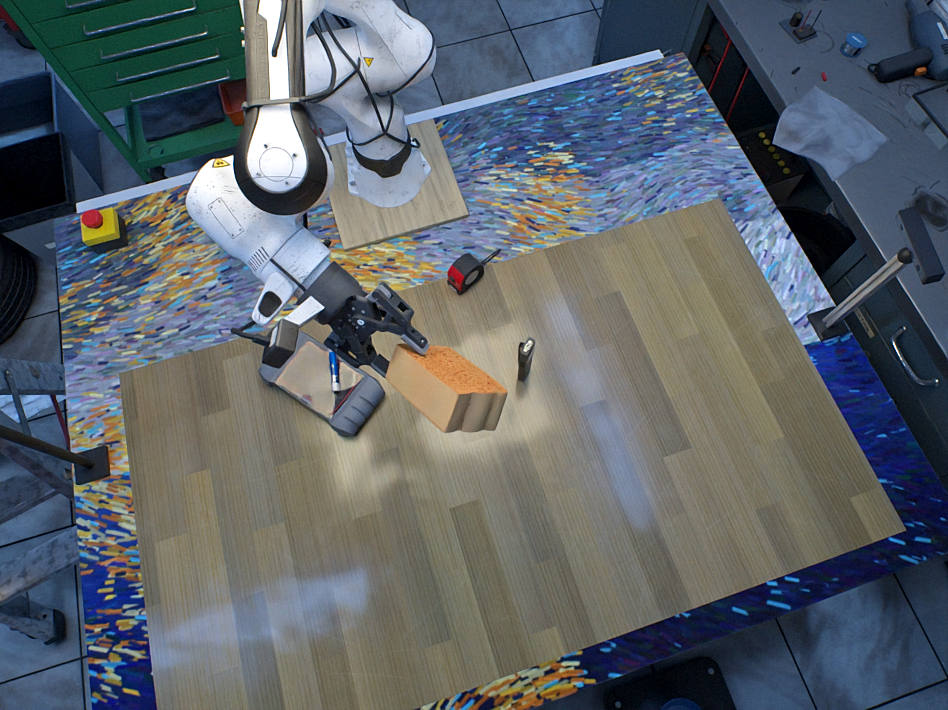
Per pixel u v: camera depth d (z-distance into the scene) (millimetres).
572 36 2774
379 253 1355
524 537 1128
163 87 2021
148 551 1129
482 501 1153
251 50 671
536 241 1360
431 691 1038
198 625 1082
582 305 1299
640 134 1464
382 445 1196
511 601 1088
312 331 1288
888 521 1127
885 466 1165
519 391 1232
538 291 1313
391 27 1025
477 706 1029
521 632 1069
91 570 1119
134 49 1844
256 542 1132
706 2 1748
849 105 1488
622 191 1405
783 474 1162
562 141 1460
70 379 1258
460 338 1276
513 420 1210
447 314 1297
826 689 1802
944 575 1912
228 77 2024
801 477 1159
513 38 2777
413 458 1185
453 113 1497
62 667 1858
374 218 1373
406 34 1046
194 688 1045
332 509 1152
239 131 2352
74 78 1901
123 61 1900
